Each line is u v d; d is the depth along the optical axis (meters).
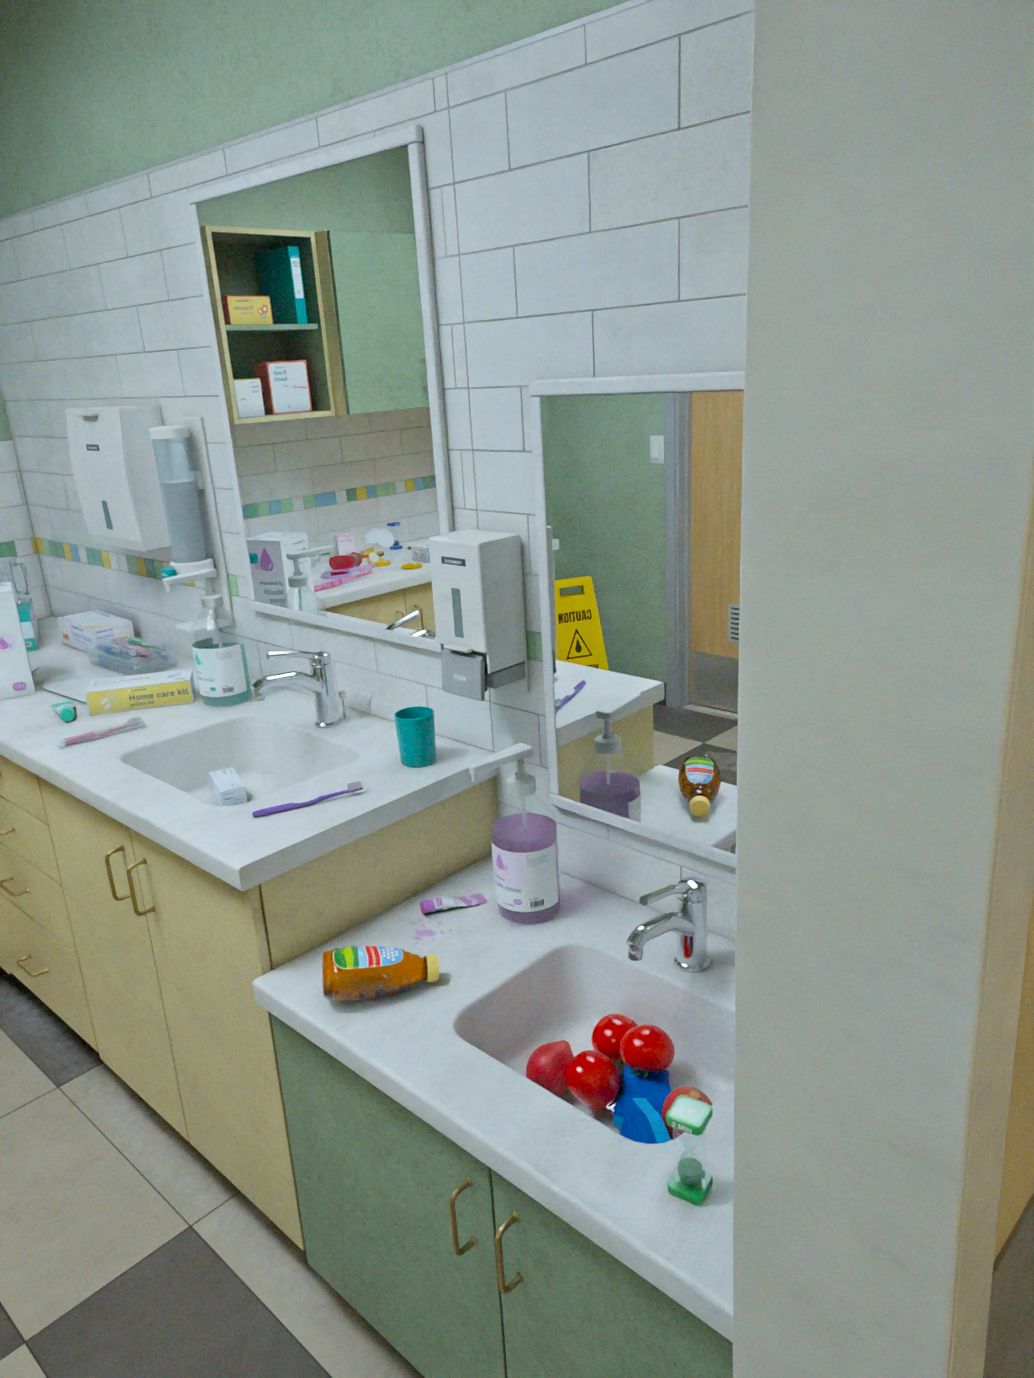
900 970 0.504
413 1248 1.471
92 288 2.441
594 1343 1.209
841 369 0.442
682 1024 1.497
